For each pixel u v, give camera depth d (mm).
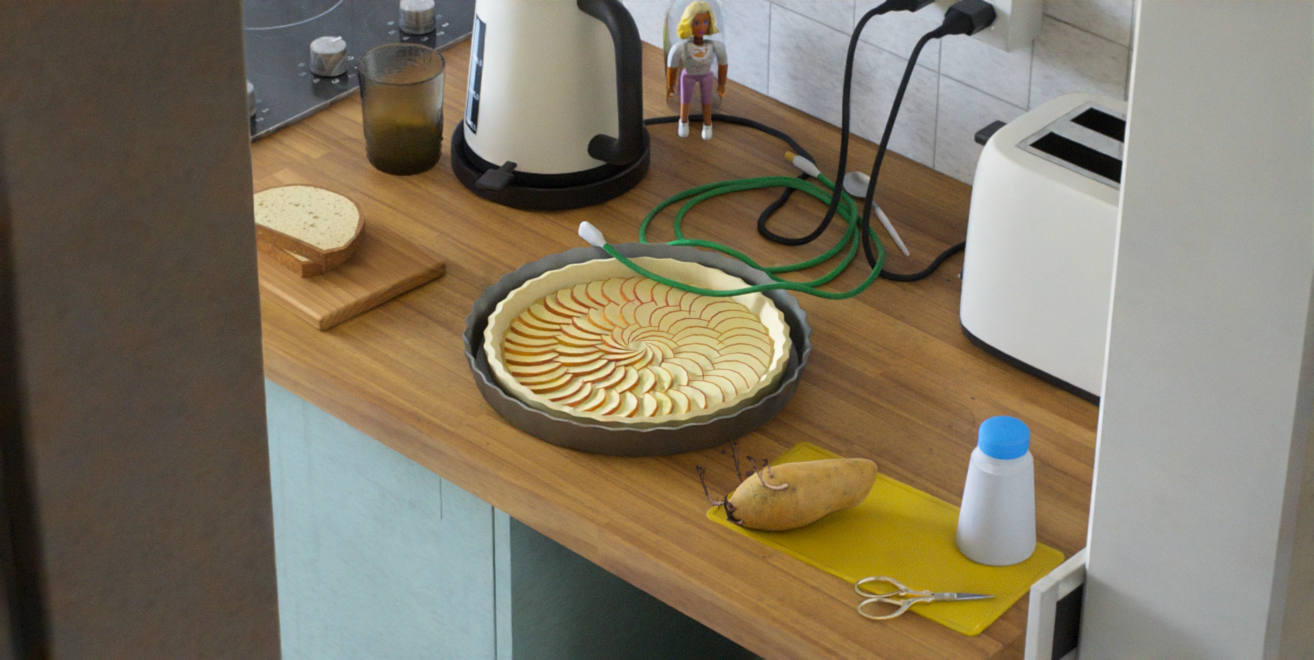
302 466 3066
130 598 1294
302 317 3011
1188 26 2060
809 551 2743
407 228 3143
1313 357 2104
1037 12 3063
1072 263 2862
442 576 2987
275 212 3079
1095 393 2902
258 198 3098
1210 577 2230
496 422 2890
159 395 1264
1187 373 2173
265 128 3278
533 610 2955
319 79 3358
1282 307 2098
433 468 2890
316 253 3031
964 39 3146
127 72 1190
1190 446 2196
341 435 2999
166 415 1271
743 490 2748
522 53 3112
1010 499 2701
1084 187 2841
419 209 3171
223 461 1304
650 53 3420
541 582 2948
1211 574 2228
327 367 2955
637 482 2821
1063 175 2857
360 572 3071
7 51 1146
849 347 2989
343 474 3028
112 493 1265
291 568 3145
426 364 2960
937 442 2872
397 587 3041
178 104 1214
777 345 2950
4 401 1222
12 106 1157
